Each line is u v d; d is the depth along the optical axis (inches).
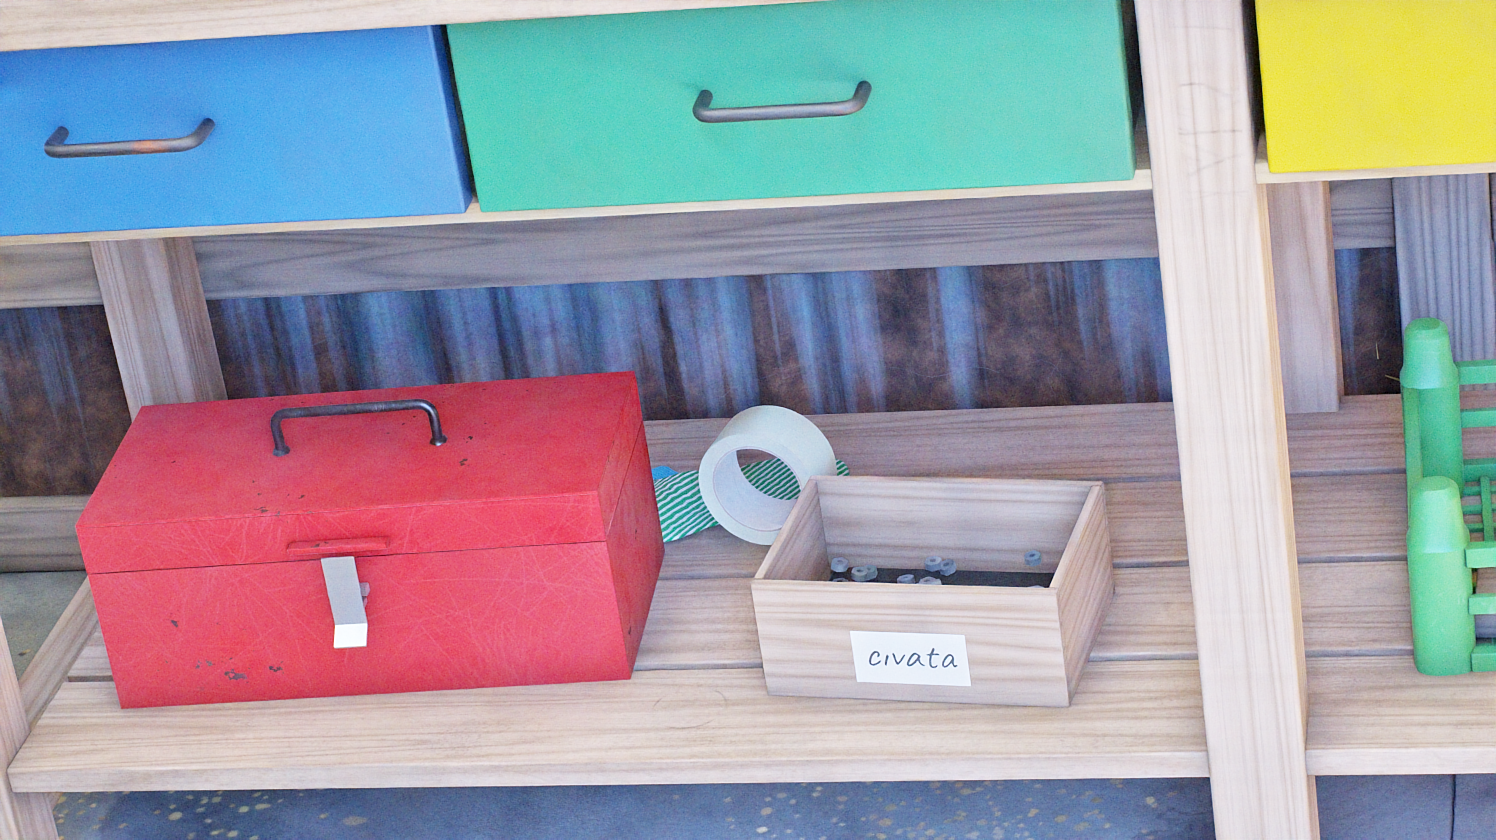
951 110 98.50
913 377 135.47
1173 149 98.27
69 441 143.82
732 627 117.32
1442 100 95.81
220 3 99.25
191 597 115.81
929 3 97.19
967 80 98.01
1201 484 102.80
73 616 125.77
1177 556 117.40
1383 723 107.37
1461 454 117.63
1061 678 110.00
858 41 98.07
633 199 101.49
